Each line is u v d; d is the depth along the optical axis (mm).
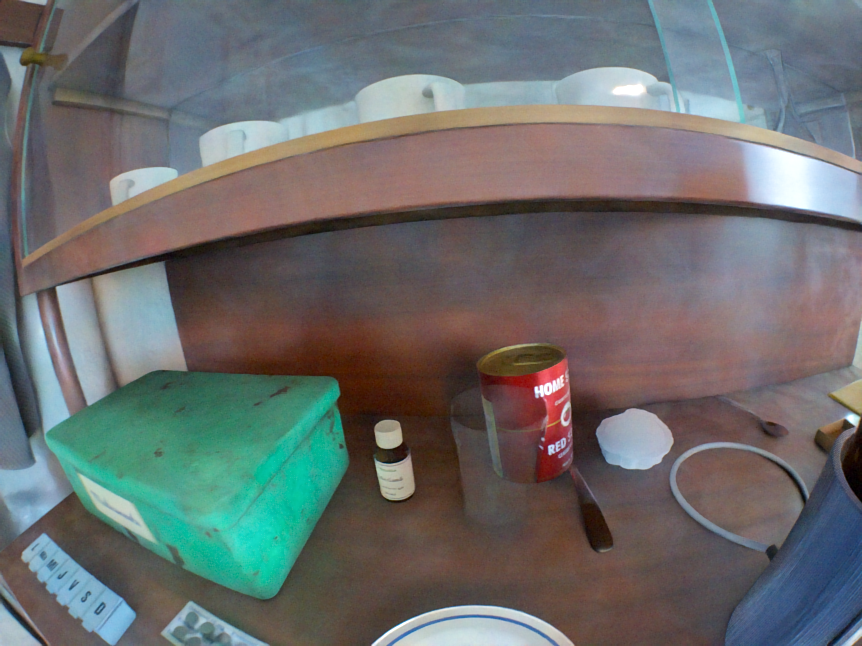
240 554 169
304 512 248
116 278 513
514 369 293
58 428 215
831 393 269
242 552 170
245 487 181
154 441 217
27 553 120
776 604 69
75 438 204
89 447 195
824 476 77
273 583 187
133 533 200
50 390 411
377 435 282
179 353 522
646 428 319
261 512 195
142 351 543
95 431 221
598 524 227
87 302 522
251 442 223
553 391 276
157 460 193
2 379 247
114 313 536
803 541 73
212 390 314
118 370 576
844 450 80
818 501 74
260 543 186
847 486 57
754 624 77
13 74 214
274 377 341
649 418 335
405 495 291
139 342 539
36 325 390
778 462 216
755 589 97
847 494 54
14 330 309
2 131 218
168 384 331
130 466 182
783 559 83
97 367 540
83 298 511
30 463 273
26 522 270
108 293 527
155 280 495
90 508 218
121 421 244
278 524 211
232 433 235
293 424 250
